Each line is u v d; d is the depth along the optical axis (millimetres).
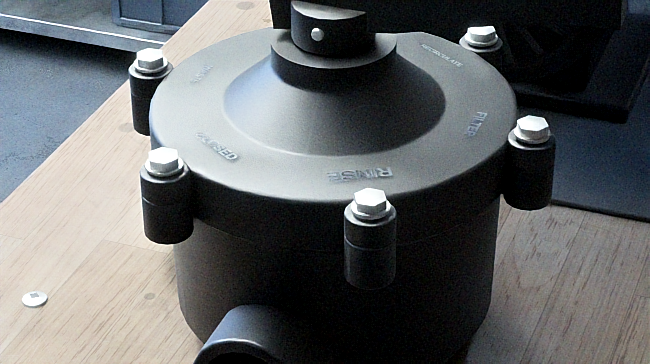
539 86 1001
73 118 2810
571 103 988
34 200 920
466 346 800
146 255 871
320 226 685
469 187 702
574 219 899
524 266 859
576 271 855
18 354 797
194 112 745
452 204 700
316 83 716
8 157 2696
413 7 704
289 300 719
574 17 678
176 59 1071
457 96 756
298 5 721
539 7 681
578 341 802
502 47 805
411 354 744
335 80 714
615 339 804
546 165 721
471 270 746
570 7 676
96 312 827
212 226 708
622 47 1046
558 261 863
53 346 802
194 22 1119
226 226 703
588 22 676
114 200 920
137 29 2889
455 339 760
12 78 2941
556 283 846
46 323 819
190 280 758
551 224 894
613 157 949
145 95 780
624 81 1006
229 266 724
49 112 2829
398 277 714
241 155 711
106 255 872
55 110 2835
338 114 714
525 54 885
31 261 867
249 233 698
